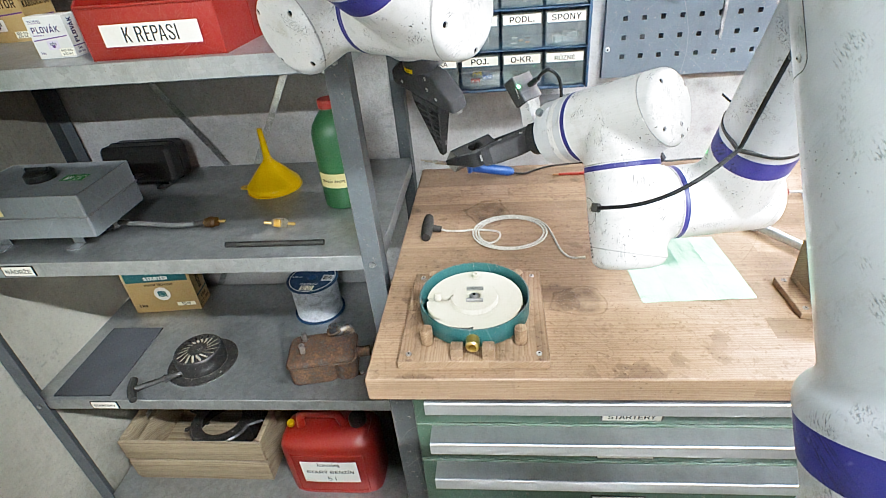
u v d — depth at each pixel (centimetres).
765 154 59.0
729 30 107.1
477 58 101.2
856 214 24.8
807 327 73.2
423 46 51.1
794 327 73.4
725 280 83.2
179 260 95.5
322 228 101.4
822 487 27.1
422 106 84.7
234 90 123.3
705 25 106.9
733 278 83.5
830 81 25.4
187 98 125.2
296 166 129.0
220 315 142.5
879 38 23.1
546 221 103.3
